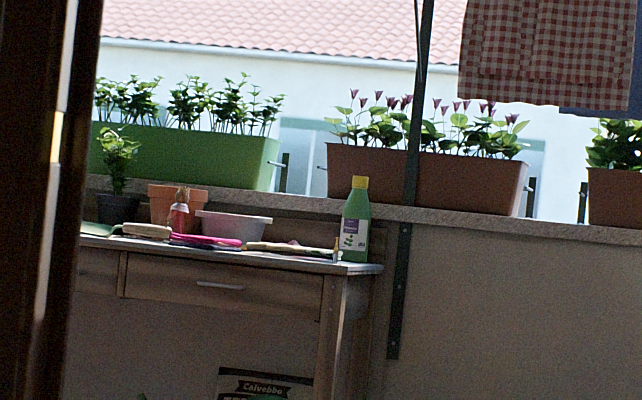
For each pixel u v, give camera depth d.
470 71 3.552
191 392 3.986
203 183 4.028
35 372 1.868
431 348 3.851
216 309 3.979
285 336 3.936
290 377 3.923
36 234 1.852
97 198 3.898
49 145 1.853
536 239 3.803
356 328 3.830
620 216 3.783
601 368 3.756
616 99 3.484
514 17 3.532
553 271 3.791
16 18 1.869
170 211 3.682
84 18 1.907
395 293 3.869
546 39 3.501
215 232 3.729
